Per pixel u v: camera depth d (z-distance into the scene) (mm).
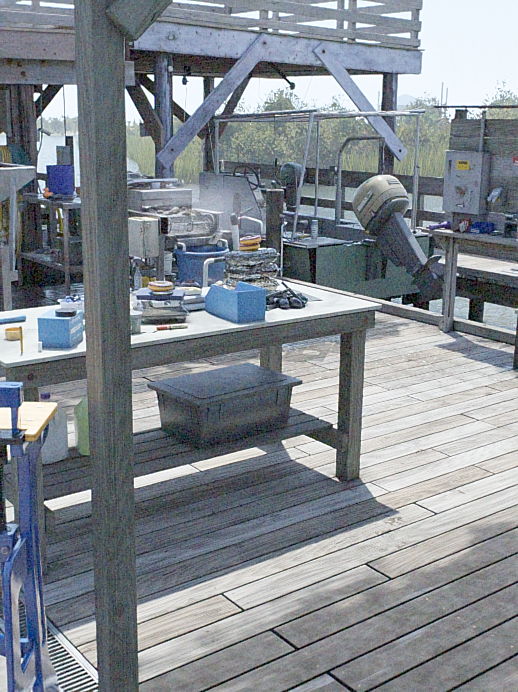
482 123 6721
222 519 3843
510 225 6553
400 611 3142
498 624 3076
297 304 3970
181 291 3734
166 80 10120
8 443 2075
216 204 10641
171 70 10090
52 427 3698
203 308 3940
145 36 9778
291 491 4142
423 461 4530
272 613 3117
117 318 2187
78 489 3491
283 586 3299
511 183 6641
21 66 8706
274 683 2731
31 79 8793
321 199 13922
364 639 2969
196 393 3954
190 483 4217
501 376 6066
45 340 3252
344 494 4117
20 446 2085
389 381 5926
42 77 8855
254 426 4095
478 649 2922
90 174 2091
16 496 3273
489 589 3298
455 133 6996
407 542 3657
